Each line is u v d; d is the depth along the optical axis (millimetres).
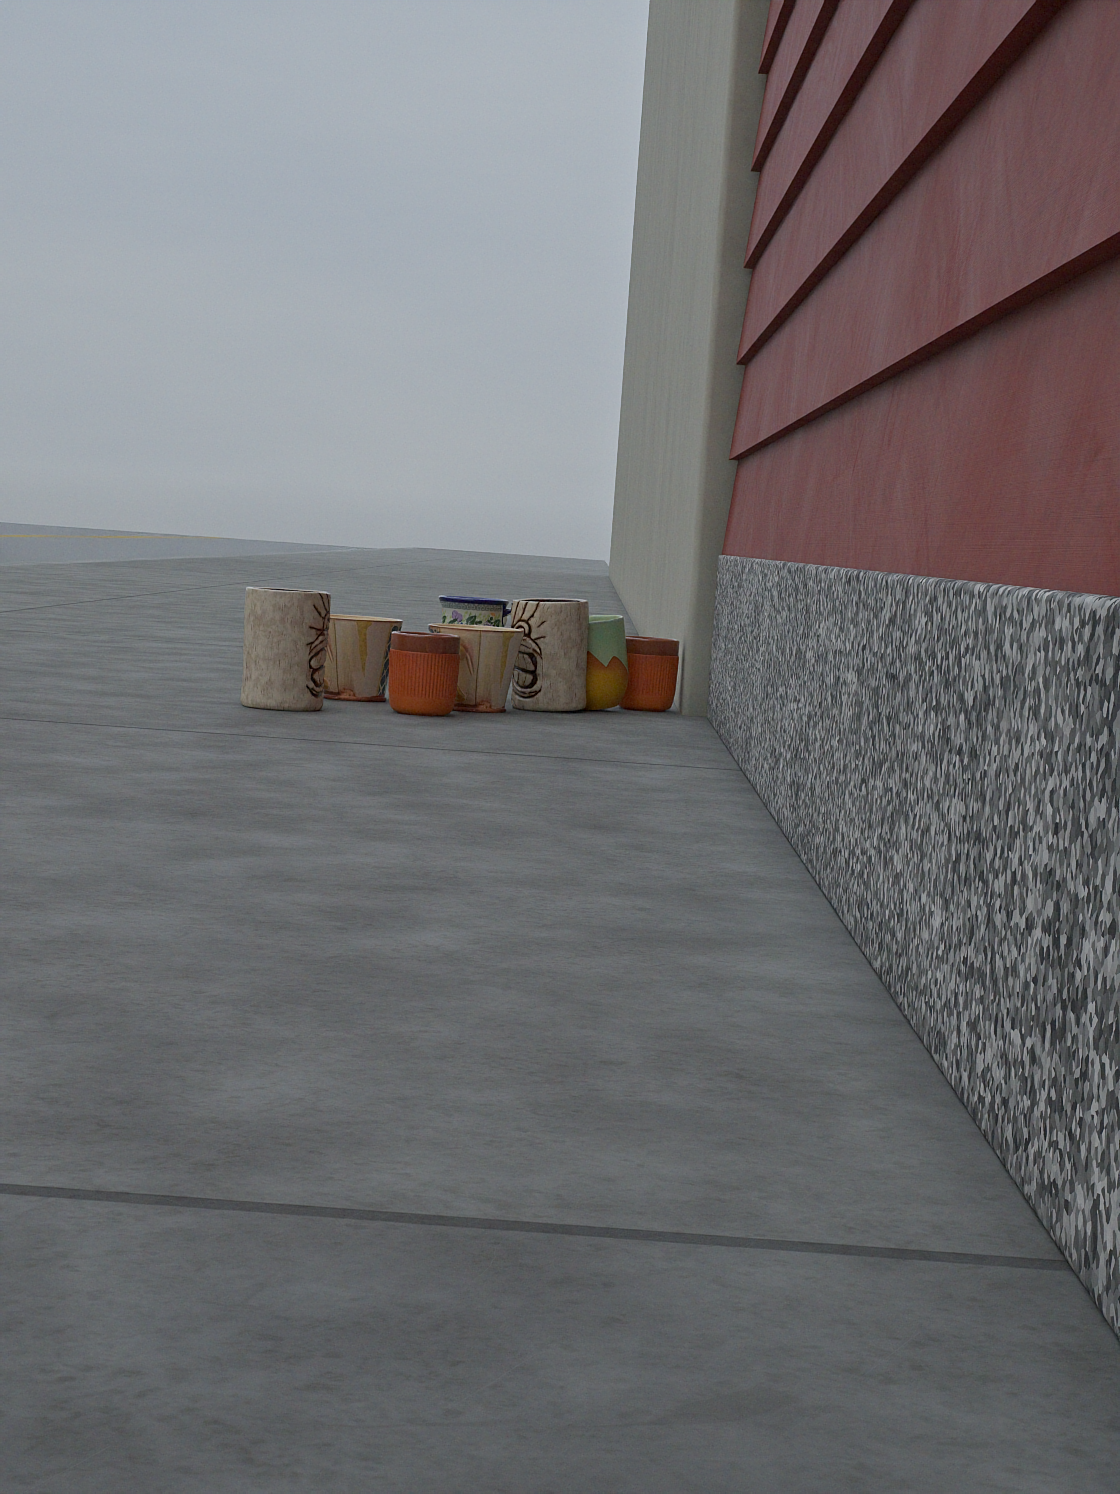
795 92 2286
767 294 2392
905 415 1283
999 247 975
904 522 1211
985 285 995
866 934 1196
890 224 1423
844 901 1300
